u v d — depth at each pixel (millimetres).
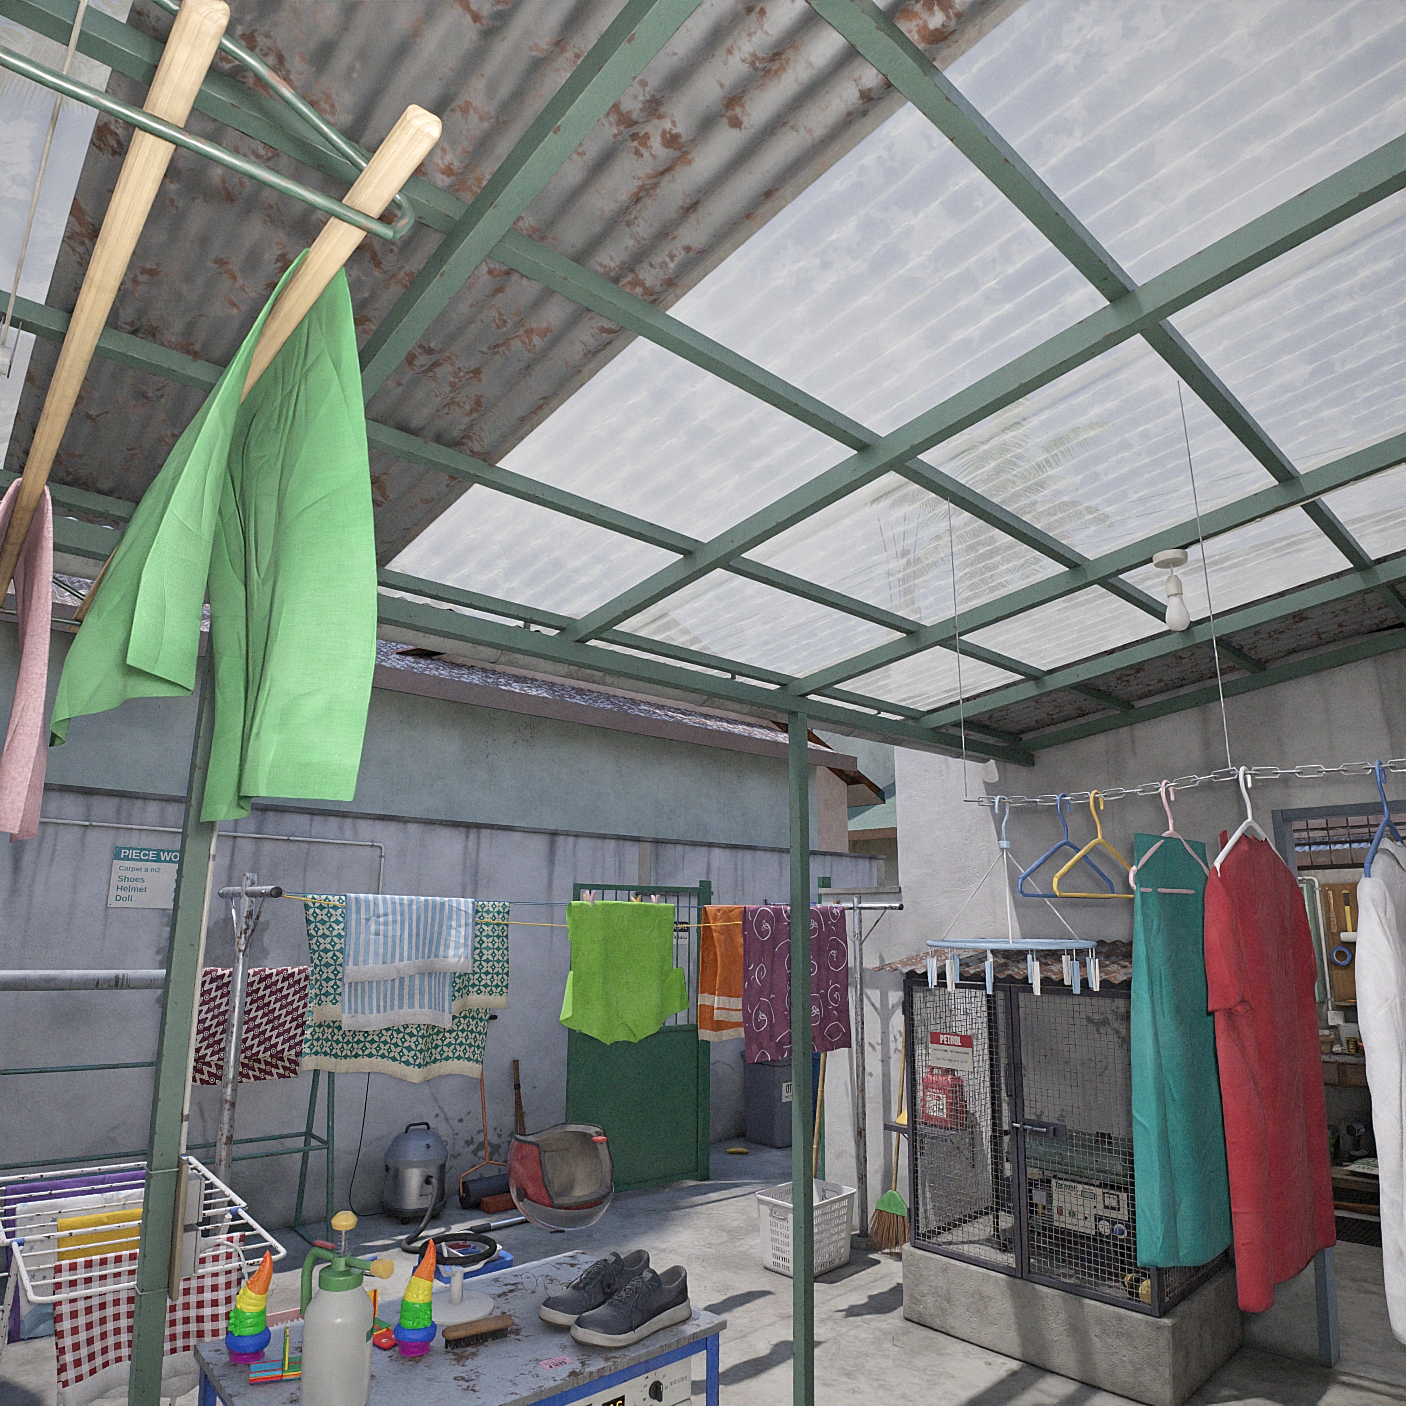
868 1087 4826
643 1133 5408
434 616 2367
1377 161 1253
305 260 617
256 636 734
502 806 6665
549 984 5935
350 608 625
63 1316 1789
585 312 1564
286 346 715
